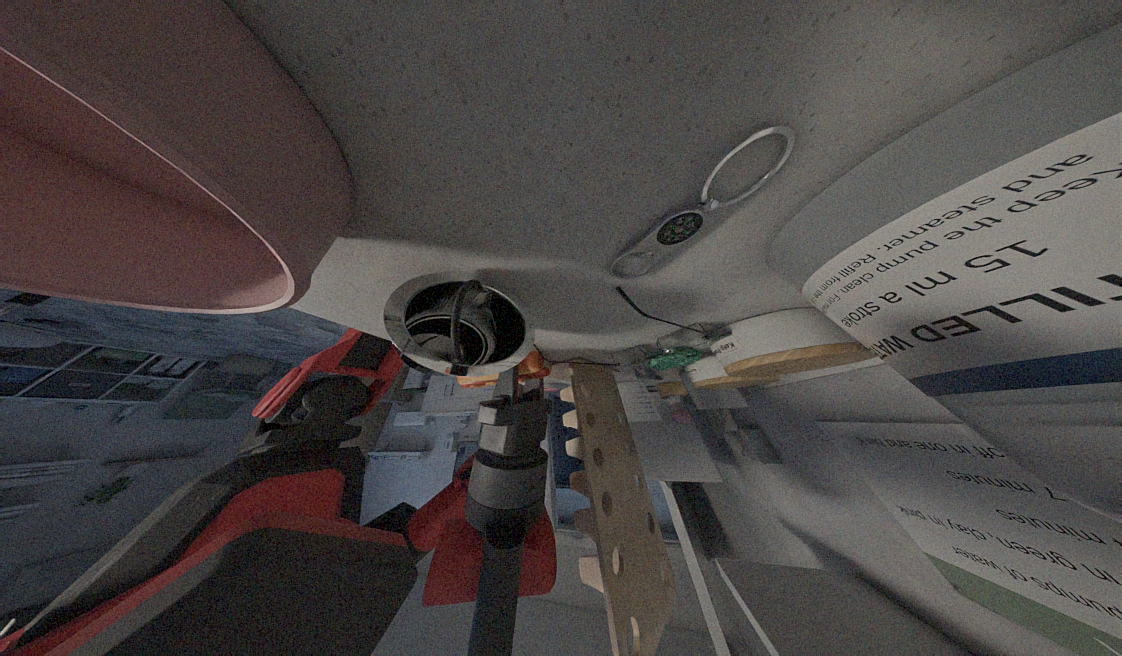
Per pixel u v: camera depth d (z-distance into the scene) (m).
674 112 0.066
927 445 0.207
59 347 1.806
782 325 0.188
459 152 0.073
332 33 0.050
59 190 0.065
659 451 0.622
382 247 0.110
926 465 0.212
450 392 2.172
